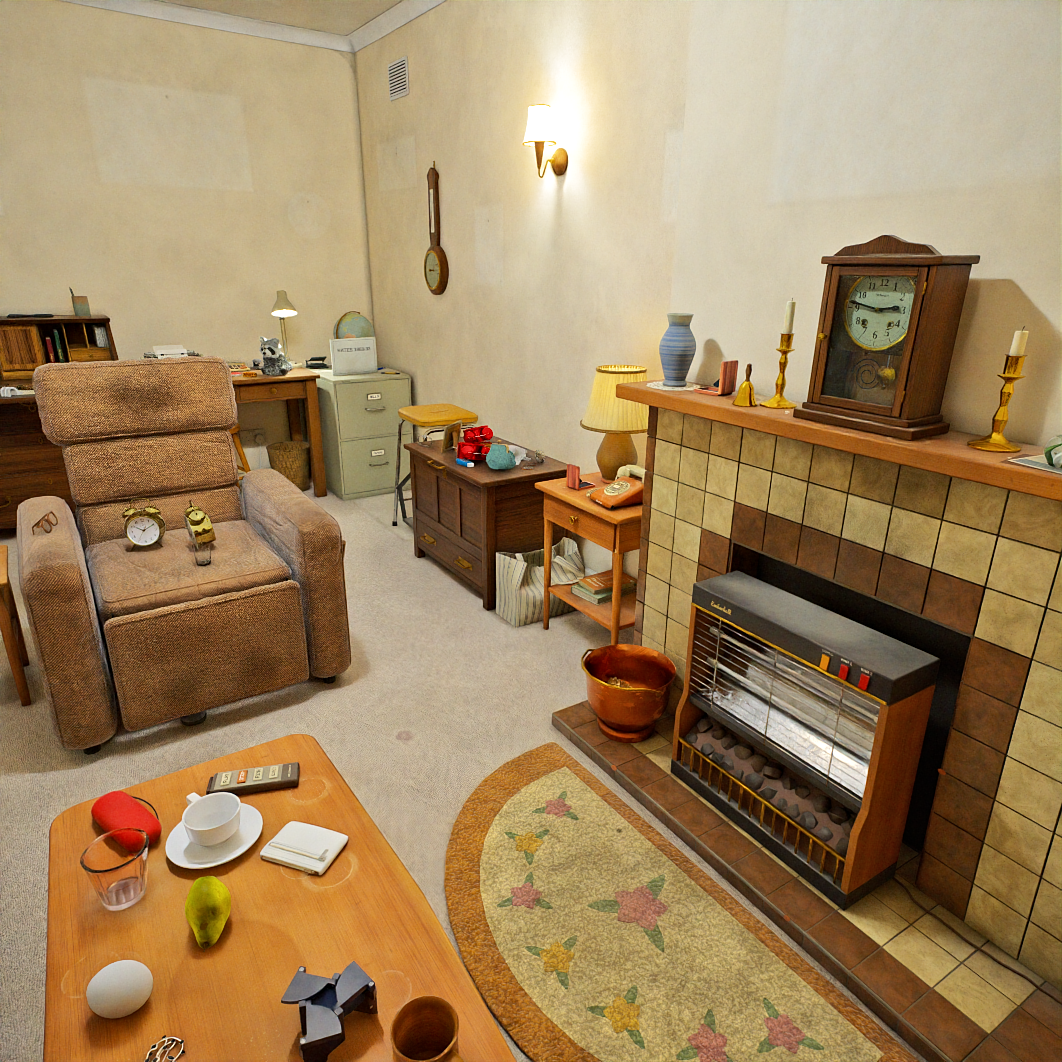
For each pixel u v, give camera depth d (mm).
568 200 2963
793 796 1768
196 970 1060
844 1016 1457
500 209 3379
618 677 2333
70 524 2333
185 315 4276
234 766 1470
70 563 2004
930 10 1475
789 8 1716
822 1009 1467
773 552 1856
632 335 2788
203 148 4092
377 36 4060
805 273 1794
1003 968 1523
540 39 2933
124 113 3870
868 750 1536
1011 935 1536
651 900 1695
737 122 1882
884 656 1539
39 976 1537
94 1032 981
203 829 1221
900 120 1553
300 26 4109
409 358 4498
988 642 1460
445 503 3250
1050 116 1343
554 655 2742
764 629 1703
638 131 2580
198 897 1090
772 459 1807
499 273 3483
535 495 3045
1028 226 1397
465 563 3171
